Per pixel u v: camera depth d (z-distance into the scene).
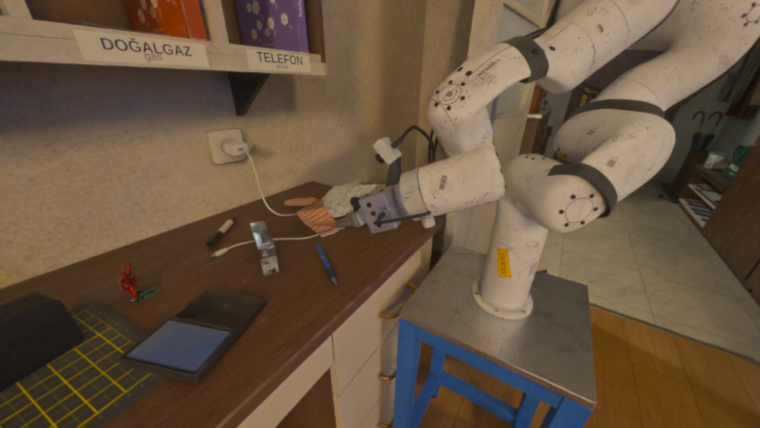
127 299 0.453
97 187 0.553
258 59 0.520
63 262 0.540
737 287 1.715
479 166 0.341
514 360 0.469
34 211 0.493
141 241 0.613
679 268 1.881
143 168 0.606
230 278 0.509
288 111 0.874
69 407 0.303
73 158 0.516
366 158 1.288
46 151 0.487
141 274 0.512
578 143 0.417
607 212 0.401
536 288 0.636
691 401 1.079
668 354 1.268
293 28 0.596
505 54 0.323
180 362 0.338
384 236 0.662
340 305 0.455
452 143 0.373
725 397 1.097
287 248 0.604
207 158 0.710
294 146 0.929
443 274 0.674
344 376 0.555
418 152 1.698
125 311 0.432
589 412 0.419
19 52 0.302
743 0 0.327
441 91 0.346
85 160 0.529
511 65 0.317
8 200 0.466
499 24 0.778
